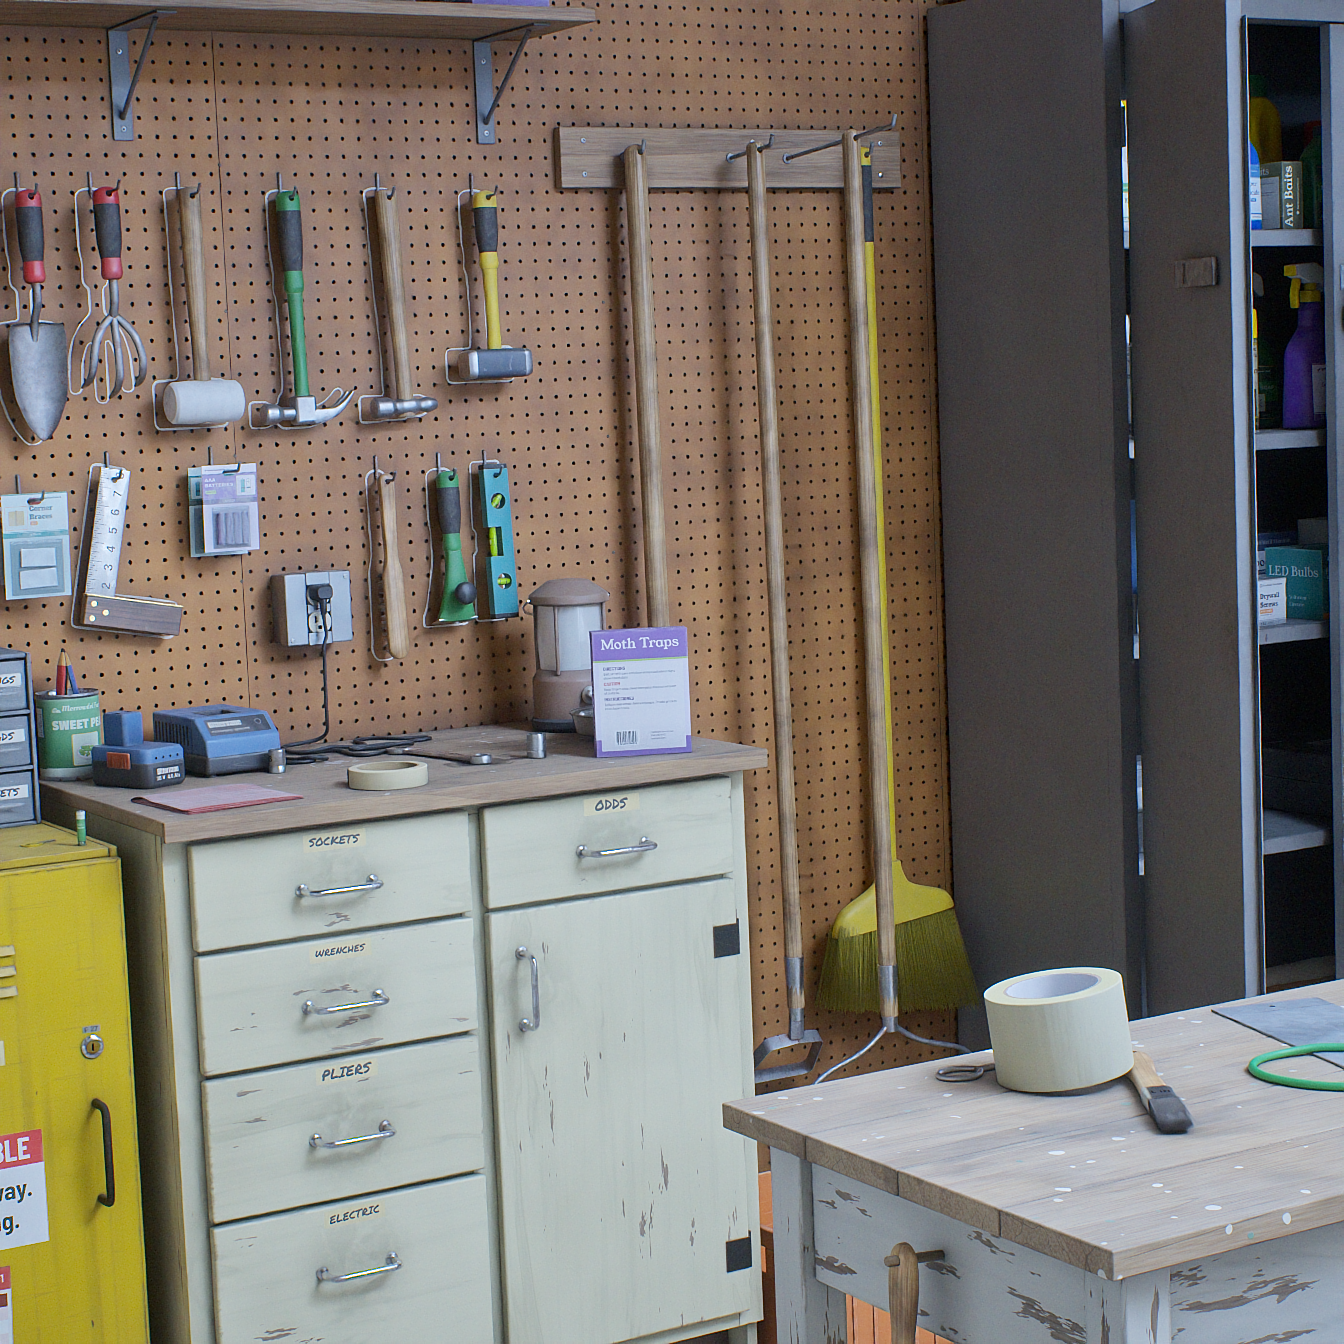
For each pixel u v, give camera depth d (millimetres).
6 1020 3310
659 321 4236
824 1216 2251
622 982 3670
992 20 4296
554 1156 3633
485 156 4067
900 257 4460
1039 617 4325
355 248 3967
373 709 4029
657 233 4224
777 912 4420
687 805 3704
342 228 3954
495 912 3574
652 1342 3754
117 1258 3403
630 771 3624
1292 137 4855
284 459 3932
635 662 3700
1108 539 4166
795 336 4366
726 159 4255
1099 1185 2027
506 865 3568
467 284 4062
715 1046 3752
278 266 3908
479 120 4050
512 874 3573
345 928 3456
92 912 3357
